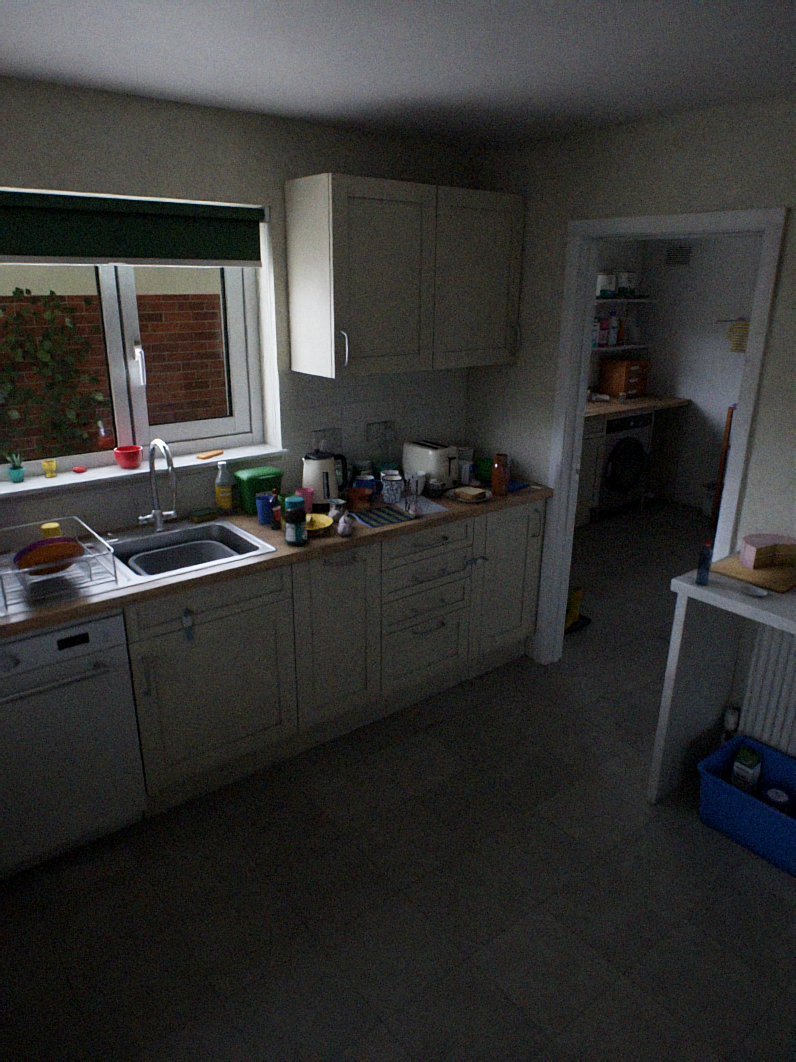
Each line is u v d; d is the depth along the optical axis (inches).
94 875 89.88
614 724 122.30
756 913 85.27
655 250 235.79
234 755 102.87
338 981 76.59
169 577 89.61
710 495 228.91
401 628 117.34
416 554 115.05
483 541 124.30
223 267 113.52
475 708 126.59
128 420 109.39
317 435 122.84
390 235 108.21
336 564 103.21
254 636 100.01
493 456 137.04
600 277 220.93
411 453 128.56
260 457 117.49
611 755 114.22
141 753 93.73
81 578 89.39
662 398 237.19
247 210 106.78
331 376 108.85
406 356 115.76
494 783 107.60
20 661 79.84
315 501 115.44
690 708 102.42
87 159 91.62
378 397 130.36
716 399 229.55
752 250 211.74
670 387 241.32
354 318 108.12
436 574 119.59
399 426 135.20
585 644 149.40
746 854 94.27
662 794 104.29
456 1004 74.23
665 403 227.28
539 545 134.61
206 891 87.82
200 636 94.28
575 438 127.45
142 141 95.09
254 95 93.03
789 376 95.06
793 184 90.02
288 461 122.07
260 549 99.01
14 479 99.20
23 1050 68.90
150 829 97.68
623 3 60.68
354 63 78.91
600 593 174.06
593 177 112.07
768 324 95.61
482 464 131.90
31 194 89.18
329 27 67.60
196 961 78.62
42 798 85.81
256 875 90.34
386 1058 68.86
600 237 114.42
